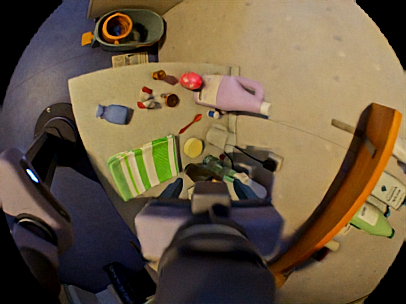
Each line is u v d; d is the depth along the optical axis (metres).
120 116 0.308
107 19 0.388
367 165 0.200
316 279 0.545
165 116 0.430
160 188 0.527
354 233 0.342
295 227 0.607
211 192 0.107
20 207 0.073
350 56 0.205
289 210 0.609
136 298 1.000
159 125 0.427
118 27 0.506
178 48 0.734
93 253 1.073
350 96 0.269
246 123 0.627
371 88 0.193
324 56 0.278
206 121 0.571
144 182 0.450
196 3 0.480
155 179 0.480
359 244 0.312
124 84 0.298
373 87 0.185
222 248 0.068
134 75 0.306
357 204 0.200
